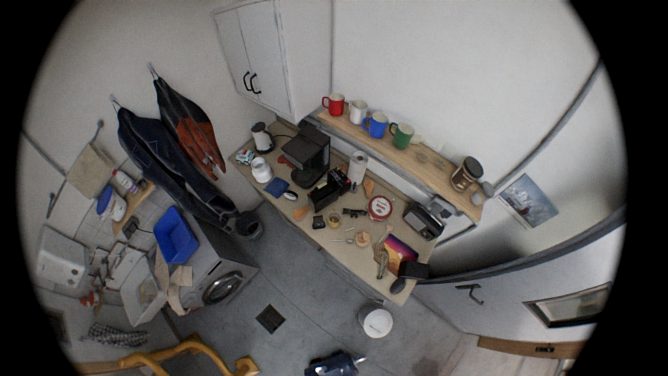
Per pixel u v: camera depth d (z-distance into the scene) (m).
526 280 0.349
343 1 0.479
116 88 0.397
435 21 0.349
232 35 0.623
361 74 0.723
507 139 0.419
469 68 0.385
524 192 0.444
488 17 0.214
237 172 1.539
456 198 0.601
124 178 0.593
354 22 0.537
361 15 0.494
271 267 1.740
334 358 1.127
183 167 0.895
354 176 1.106
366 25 0.519
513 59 0.241
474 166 0.524
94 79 0.260
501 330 0.608
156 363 0.419
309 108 0.868
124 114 0.484
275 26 0.455
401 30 0.454
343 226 1.053
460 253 1.032
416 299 1.498
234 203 1.729
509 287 0.447
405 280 0.841
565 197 0.260
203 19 0.561
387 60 0.589
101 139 0.432
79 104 0.237
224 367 0.875
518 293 0.404
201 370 1.011
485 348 0.895
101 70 0.273
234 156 1.362
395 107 0.733
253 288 1.614
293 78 0.659
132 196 0.678
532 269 0.314
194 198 1.166
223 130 1.170
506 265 0.457
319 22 0.544
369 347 1.276
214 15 0.563
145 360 0.386
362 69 0.699
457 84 0.458
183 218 1.074
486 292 0.602
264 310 1.496
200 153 0.977
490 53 0.293
